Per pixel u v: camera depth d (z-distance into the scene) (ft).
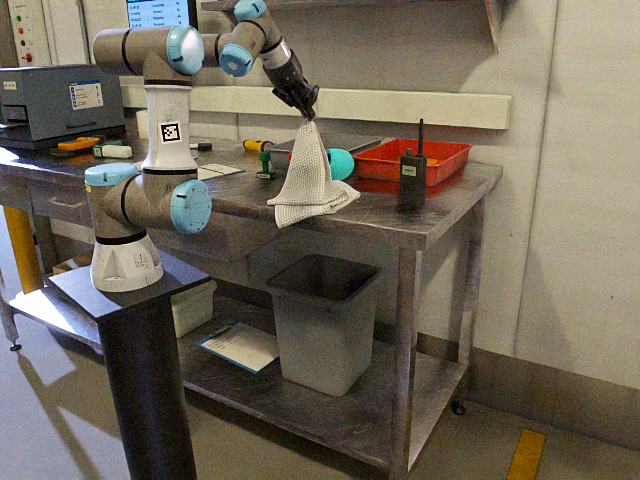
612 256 4.984
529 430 5.840
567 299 5.350
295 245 7.021
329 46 5.830
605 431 5.568
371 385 5.557
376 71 5.640
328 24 5.750
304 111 3.869
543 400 5.843
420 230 3.405
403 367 3.903
